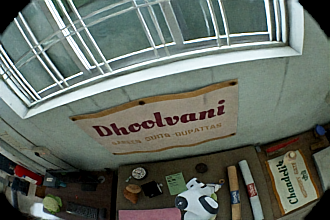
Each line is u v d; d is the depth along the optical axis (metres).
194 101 0.623
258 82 0.567
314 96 0.625
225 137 0.865
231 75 0.544
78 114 0.683
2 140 0.910
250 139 0.925
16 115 0.668
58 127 0.761
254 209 0.616
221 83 0.567
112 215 0.959
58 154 1.041
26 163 1.119
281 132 0.894
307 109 0.713
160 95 0.615
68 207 0.993
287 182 0.730
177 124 0.742
